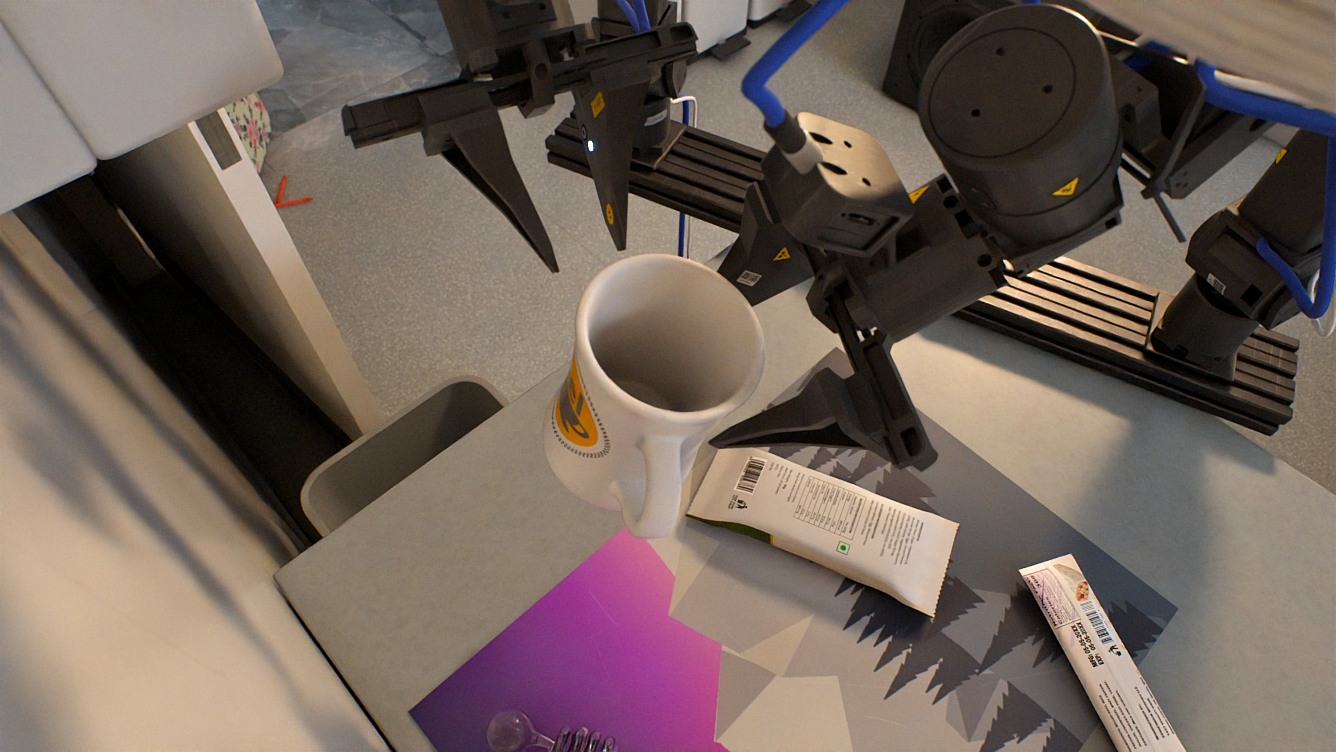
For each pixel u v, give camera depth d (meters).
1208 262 0.599
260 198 0.929
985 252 0.342
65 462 0.282
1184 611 0.593
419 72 2.385
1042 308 0.713
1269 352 0.690
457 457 0.655
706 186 0.794
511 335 1.850
